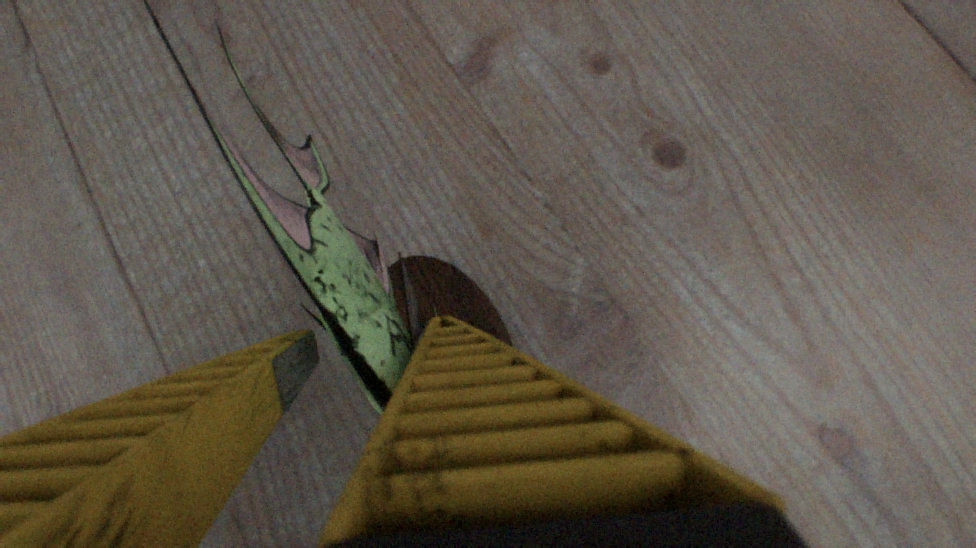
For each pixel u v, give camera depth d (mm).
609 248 216
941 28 218
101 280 239
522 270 218
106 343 233
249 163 241
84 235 244
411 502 53
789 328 203
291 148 144
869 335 199
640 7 235
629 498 53
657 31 232
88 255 242
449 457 61
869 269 204
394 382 109
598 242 217
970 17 217
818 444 194
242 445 93
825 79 219
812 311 203
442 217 226
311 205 131
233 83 250
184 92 252
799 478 193
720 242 212
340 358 220
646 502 53
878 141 212
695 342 206
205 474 81
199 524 78
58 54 266
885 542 186
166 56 258
